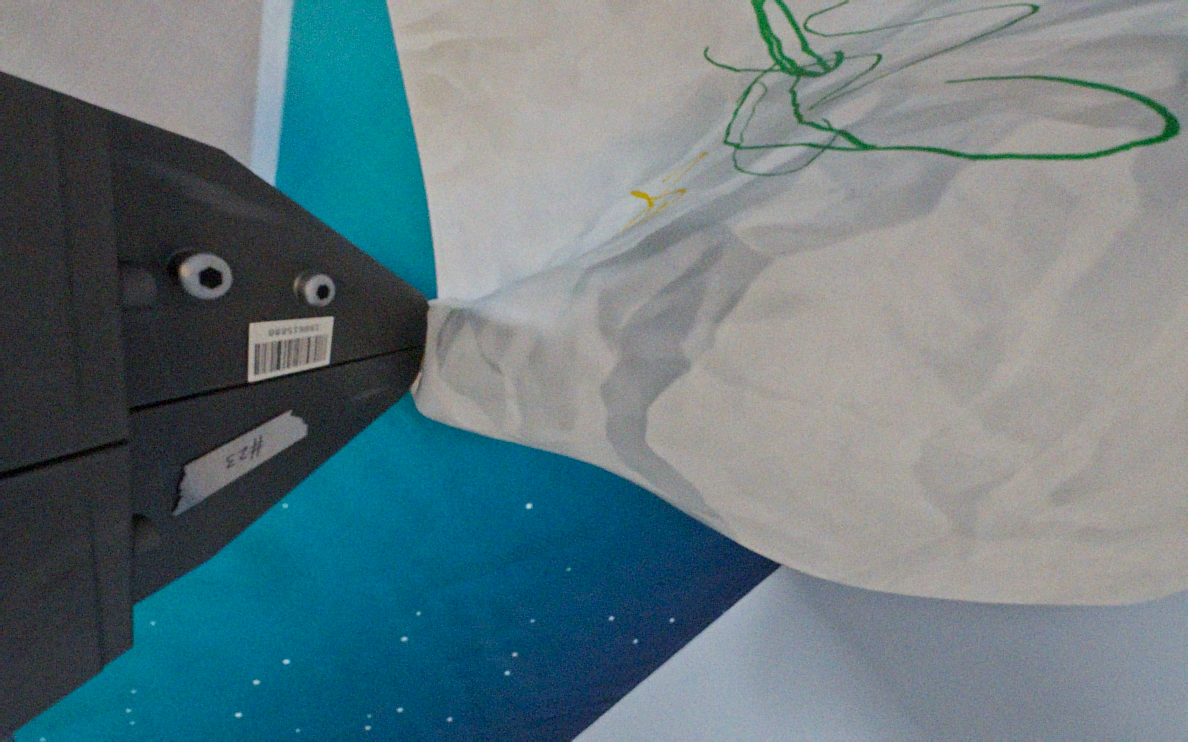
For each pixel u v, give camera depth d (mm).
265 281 58
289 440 74
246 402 62
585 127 146
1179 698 167
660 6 139
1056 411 56
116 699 215
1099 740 174
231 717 242
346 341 80
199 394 56
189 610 202
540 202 146
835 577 101
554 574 256
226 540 69
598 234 128
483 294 144
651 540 265
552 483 223
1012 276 54
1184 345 51
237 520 70
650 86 143
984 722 199
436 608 244
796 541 91
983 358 54
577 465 222
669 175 125
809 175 73
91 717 216
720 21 140
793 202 69
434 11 127
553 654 293
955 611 230
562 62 141
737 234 69
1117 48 67
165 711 227
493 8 130
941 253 57
